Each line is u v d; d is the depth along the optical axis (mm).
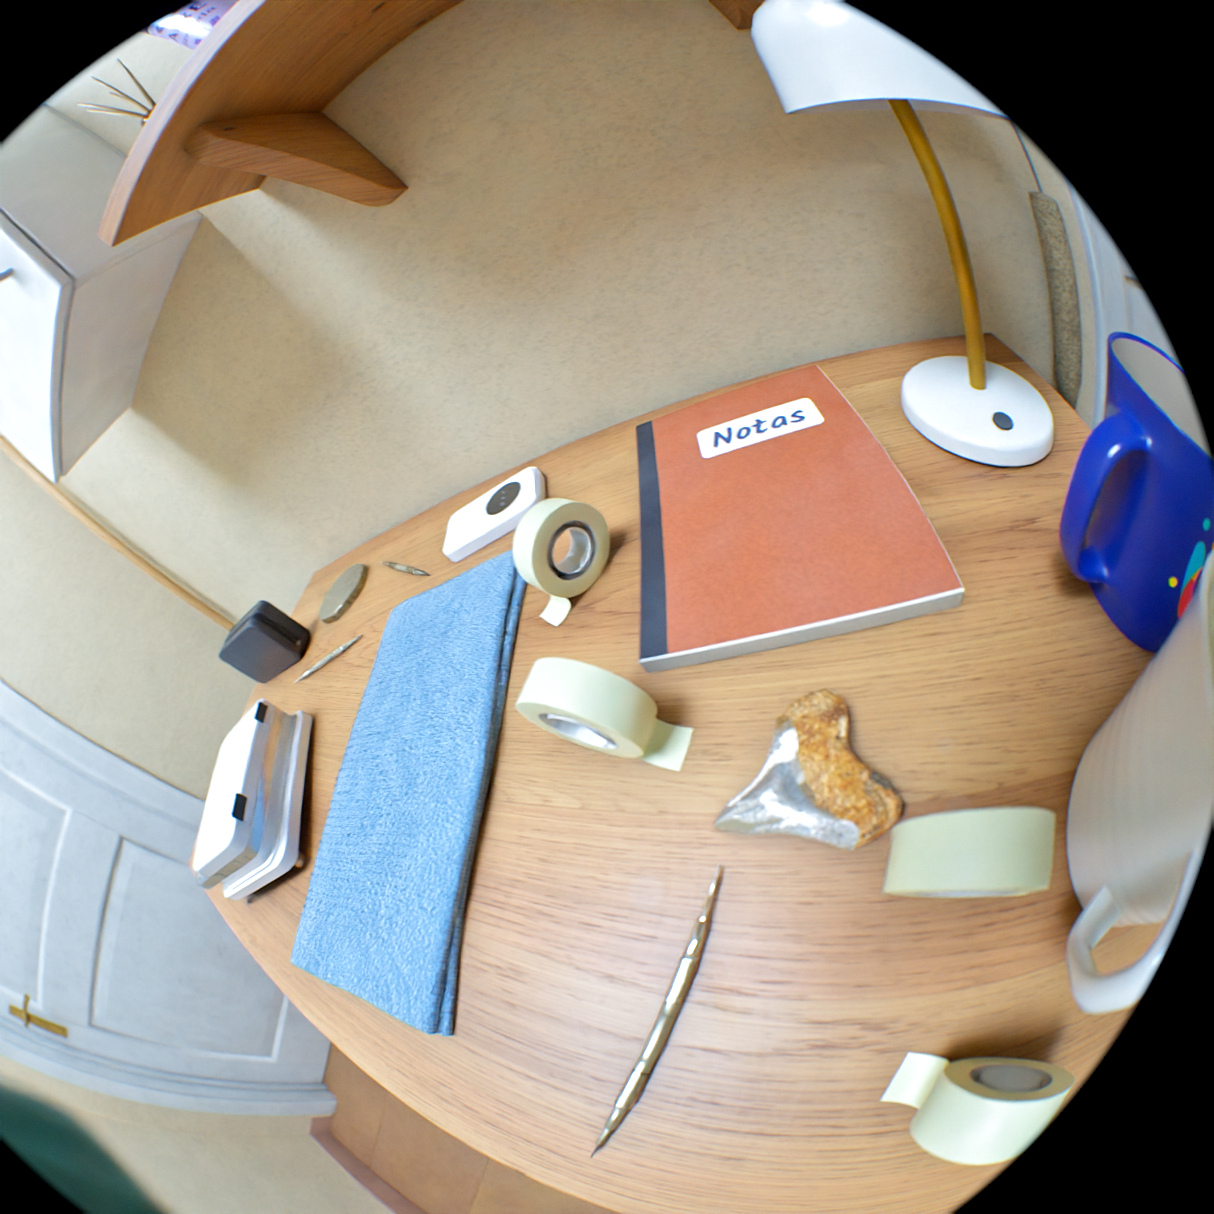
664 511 236
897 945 80
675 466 251
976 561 117
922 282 146
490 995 154
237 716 997
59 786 620
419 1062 146
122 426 444
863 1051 64
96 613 719
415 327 312
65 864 575
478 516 365
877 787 106
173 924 767
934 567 122
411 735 270
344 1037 174
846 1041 71
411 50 85
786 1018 89
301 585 751
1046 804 62
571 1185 76
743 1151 60
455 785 222
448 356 334
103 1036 438
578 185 186
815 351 241
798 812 121
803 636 156
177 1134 368
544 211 209
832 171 111
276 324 313
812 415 201
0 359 145
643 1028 114
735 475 217
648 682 200
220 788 309
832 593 150
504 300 280
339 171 149
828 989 87
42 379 183
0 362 148
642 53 77
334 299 290
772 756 139
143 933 688
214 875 267
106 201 106
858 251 156
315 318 308
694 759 166
